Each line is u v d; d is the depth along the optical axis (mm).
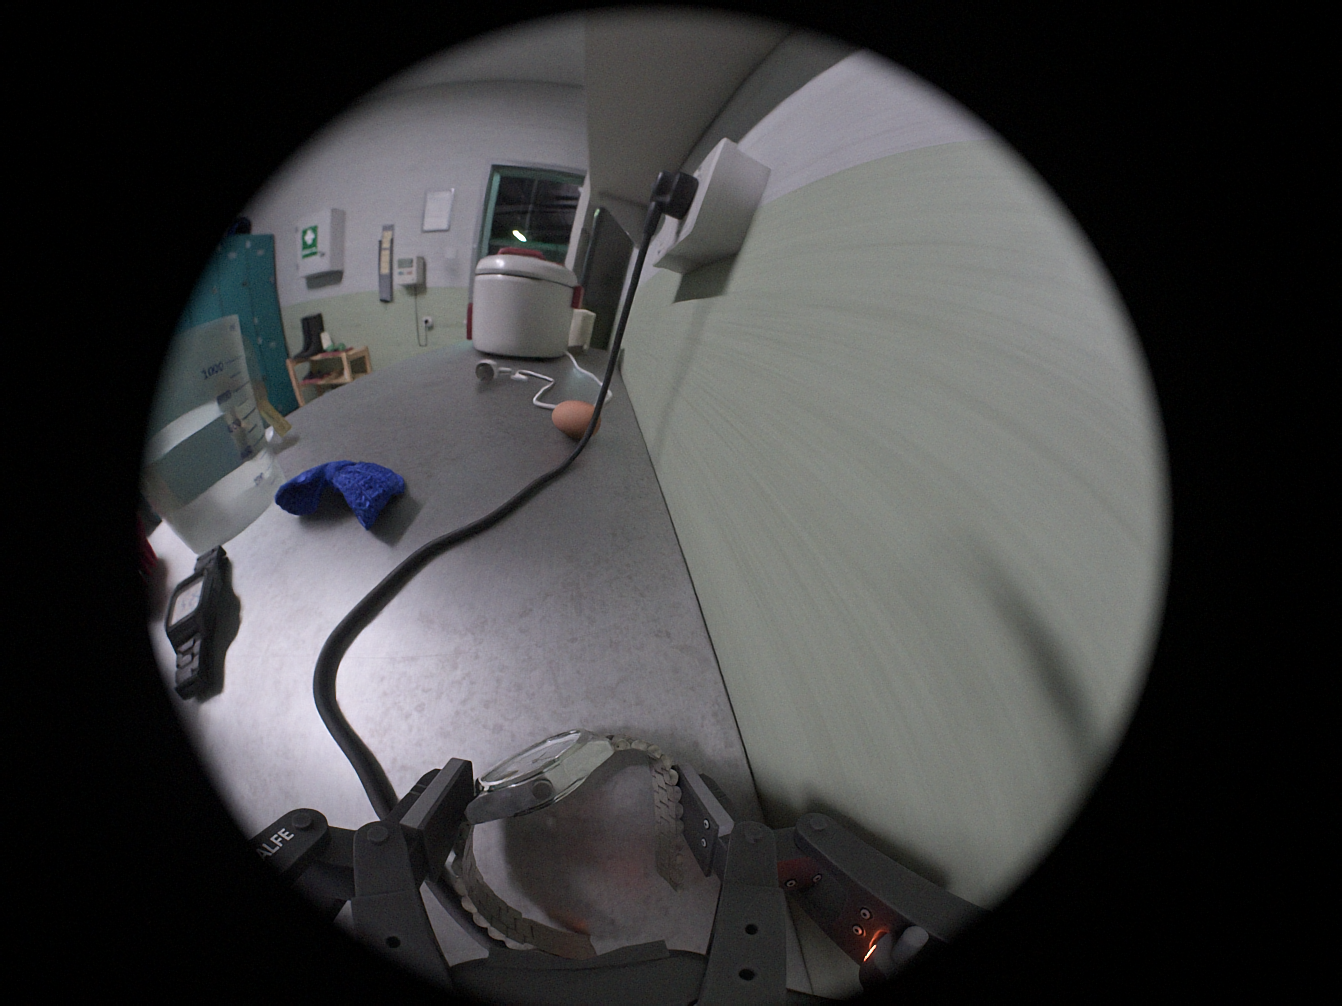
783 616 94
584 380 481
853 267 57
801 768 66
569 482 209
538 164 740
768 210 92
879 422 60
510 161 669
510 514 163
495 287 371
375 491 110
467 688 82
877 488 62
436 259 1008
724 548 140
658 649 125
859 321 61
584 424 246
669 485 229
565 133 605
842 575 71
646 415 331
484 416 258
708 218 107
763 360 113
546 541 157
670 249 157
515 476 194
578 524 176
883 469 60
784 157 66
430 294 1170
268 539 68
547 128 547
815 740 65
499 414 271
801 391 90
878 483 61
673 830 53
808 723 71
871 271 51
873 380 60
